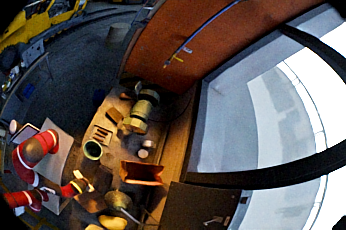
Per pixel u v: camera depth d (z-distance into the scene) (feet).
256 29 1.624
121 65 3.351
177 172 2.285
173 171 2.626
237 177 1.223
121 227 1.327
